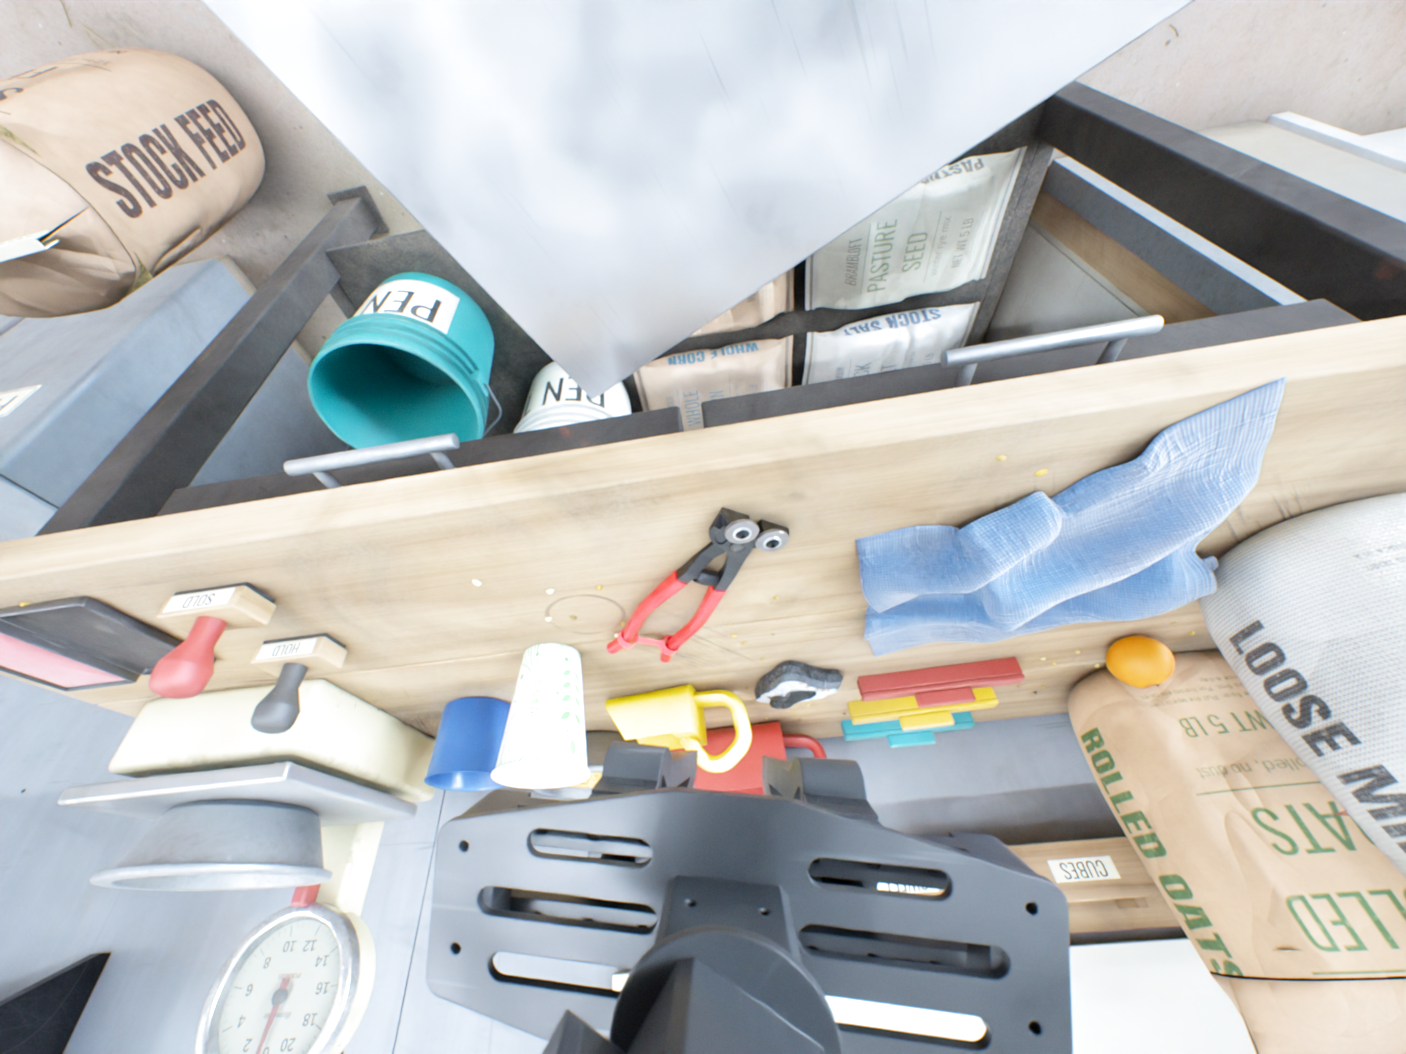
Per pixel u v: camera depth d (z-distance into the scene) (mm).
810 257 824
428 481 328
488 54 226
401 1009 660
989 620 395
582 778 433
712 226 287
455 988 124
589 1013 120
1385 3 797
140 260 623
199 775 431
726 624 456
